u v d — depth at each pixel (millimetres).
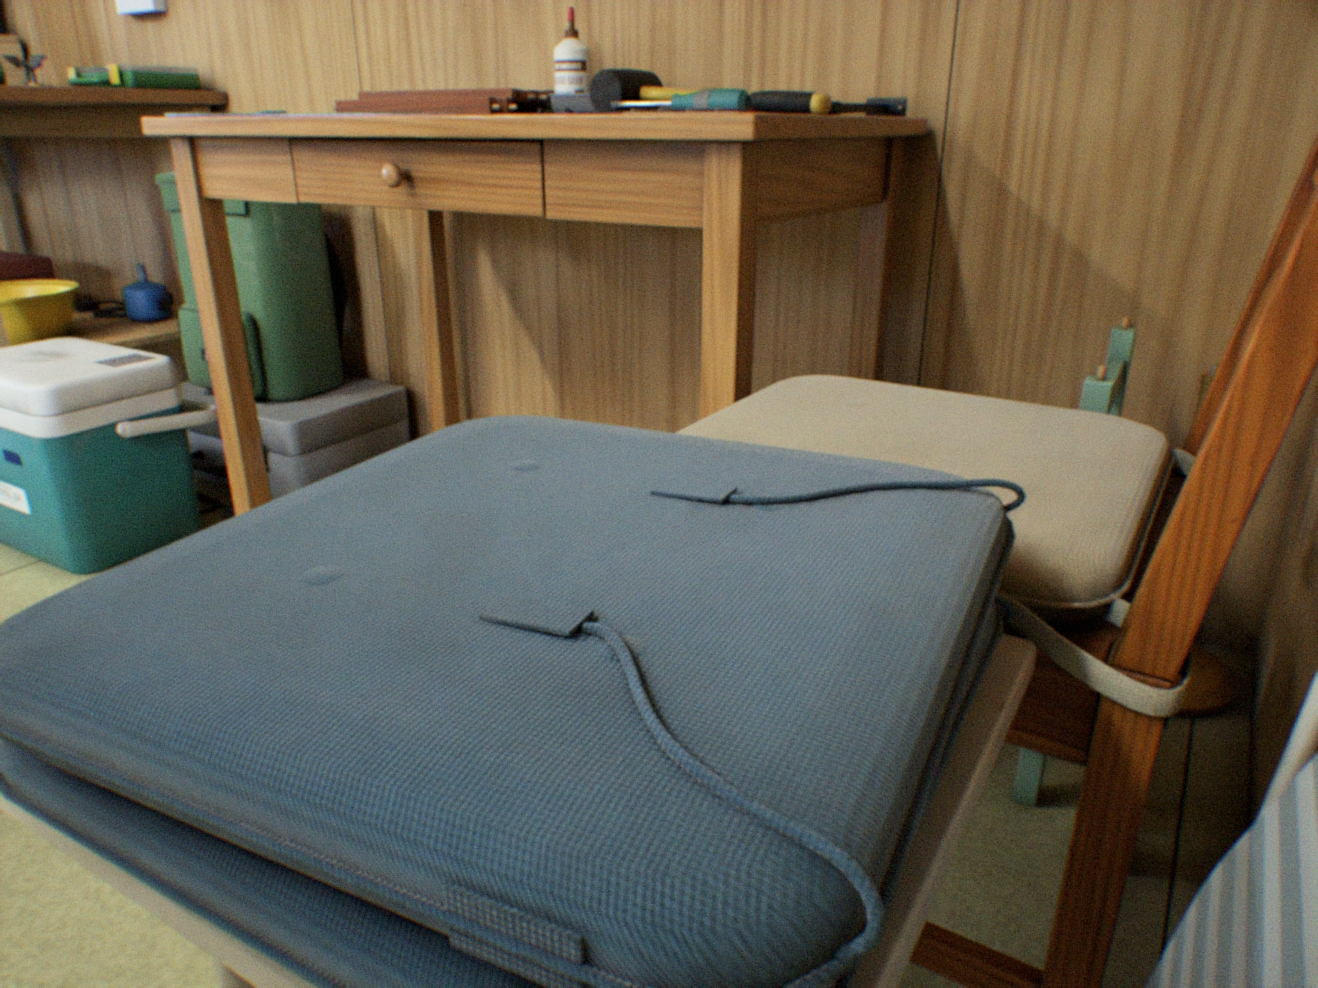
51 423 1513
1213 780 1115
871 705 315
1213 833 1031
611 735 299
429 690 325
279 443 1870
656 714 309
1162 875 973
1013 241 1376
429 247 1856
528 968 251
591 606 381
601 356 1831
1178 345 1307
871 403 876
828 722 305
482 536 450
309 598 392
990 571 441
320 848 281
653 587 396
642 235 1699
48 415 1508
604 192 1059
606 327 1804
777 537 443
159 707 322
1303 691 888
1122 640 526
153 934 900
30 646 361
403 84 1876
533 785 277
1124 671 532
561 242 1796
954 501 486
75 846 400
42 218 2725
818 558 421
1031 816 1057
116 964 867
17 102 1874
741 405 874
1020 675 512
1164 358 1321
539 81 1710
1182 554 495
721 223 985
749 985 233
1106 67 1248
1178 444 1346
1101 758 554
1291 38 1139
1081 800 569
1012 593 565
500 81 1754
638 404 1821
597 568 415
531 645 353
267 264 1865
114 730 320
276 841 286
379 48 1879
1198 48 1190
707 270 1011
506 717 309
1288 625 1088
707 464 543
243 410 1562
